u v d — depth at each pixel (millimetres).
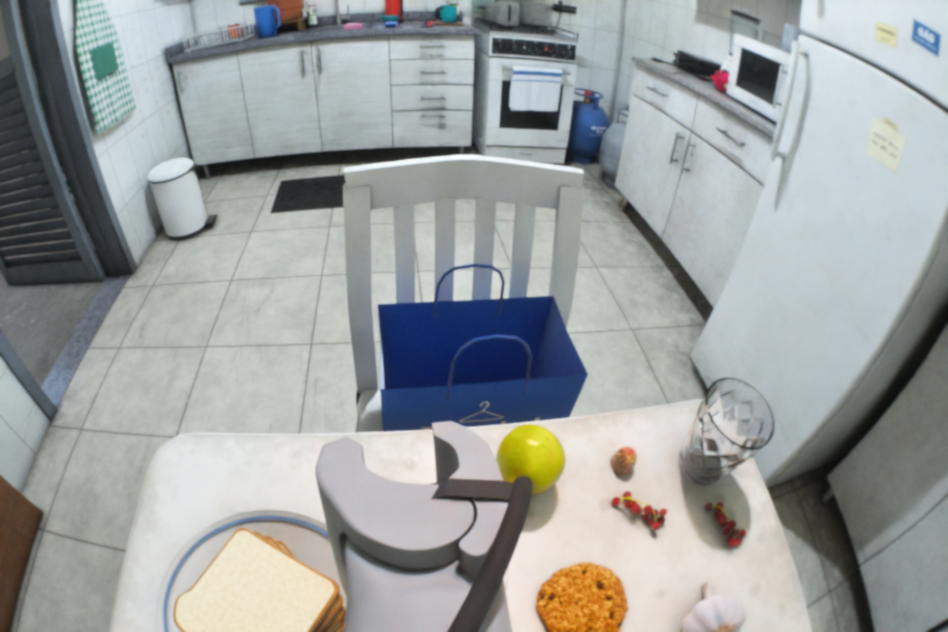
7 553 829
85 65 1389
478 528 151
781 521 857
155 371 1497
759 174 1060
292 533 368
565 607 298
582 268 1825
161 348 1586
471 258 1908
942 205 288
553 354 658
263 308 1729
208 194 2574
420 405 567
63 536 994
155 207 2210
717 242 1354
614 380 1358
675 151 1554
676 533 336
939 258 343
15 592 805
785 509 880
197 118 2440
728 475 369
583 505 377
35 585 857
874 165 473
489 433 452
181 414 1351
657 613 281
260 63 2238
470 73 2287
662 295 1665
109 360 1546
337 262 1933
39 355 1579
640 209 1931
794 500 891
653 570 313
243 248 2069
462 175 646
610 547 340
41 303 1863
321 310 1702
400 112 2459
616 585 305
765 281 935
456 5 2326
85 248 1815
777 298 886
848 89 489
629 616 286
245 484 419
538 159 2522
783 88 894
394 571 149
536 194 649
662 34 1975
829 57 514
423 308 669
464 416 587
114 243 1849
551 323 667
